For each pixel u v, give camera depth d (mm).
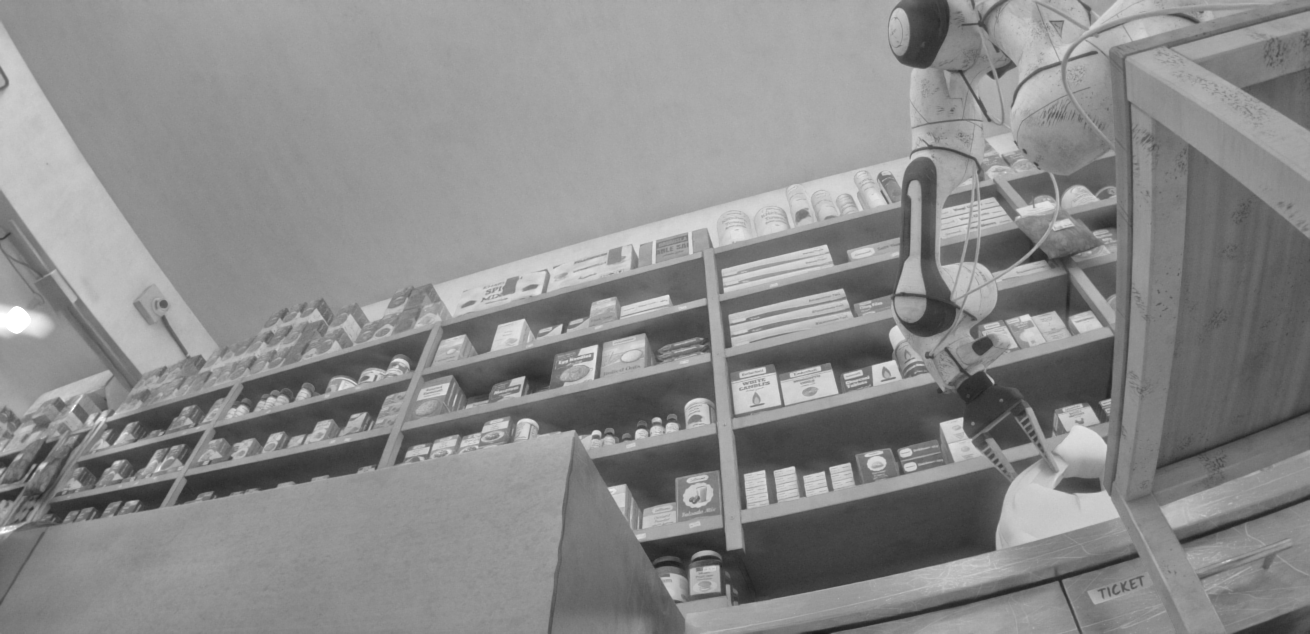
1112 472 488
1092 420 1261
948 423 1390
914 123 1010
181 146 2869
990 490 1300
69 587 729
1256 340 405
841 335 1715
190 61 2627
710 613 806
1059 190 1979
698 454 1614
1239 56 269
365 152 2912
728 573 1396
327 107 2782
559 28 2597
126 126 2795
